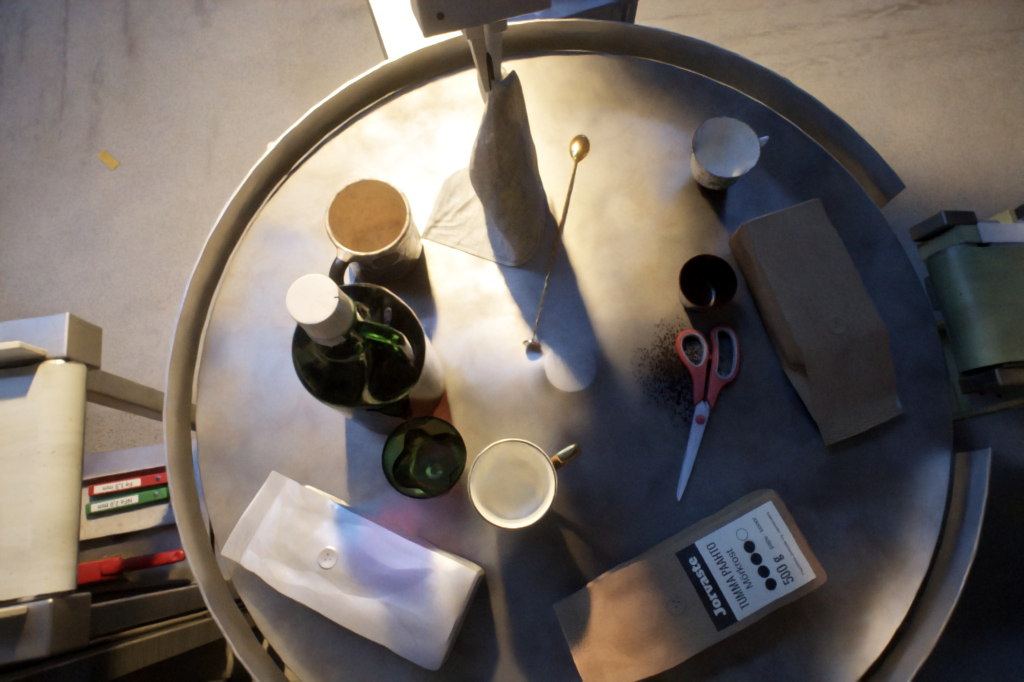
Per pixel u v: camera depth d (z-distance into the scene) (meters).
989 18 1.828
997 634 1.414
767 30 1.828
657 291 0.849
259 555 0.737
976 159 1.714
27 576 0.639
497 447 0.686
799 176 0.890
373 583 0.696
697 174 0.853
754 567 0.693
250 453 0.801
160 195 1.717
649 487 0.785
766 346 0.828
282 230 0.879
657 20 1.841
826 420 0.779
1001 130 1.735
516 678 0.732
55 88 1.809
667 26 1.836
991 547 1.461
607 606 0.715
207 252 0.835
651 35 0.916
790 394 0.812
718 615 0.685
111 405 0.984
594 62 0.943
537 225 0.819
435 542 0.771
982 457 0.756
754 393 0.813
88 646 0.794
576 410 0.810
